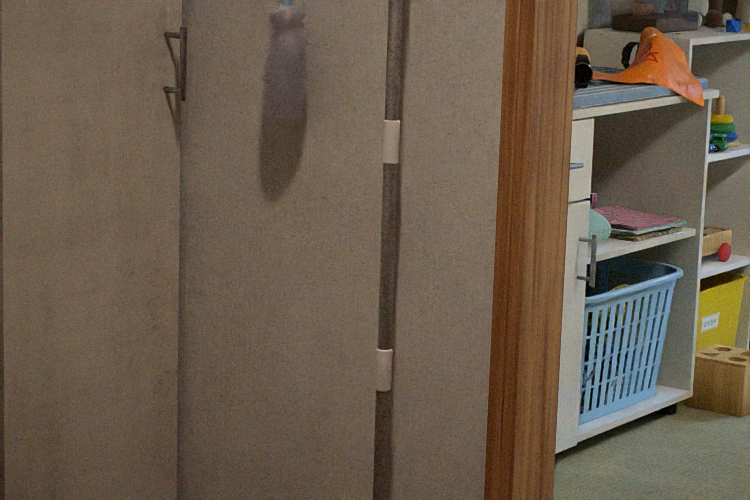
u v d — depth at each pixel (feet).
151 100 9.361
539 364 8.660
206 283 9.647
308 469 9.392
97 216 9.183
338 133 8.989
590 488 12.996
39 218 8.886
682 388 14.900
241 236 9.457
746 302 16.115
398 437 9.015
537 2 8.220
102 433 9.423
